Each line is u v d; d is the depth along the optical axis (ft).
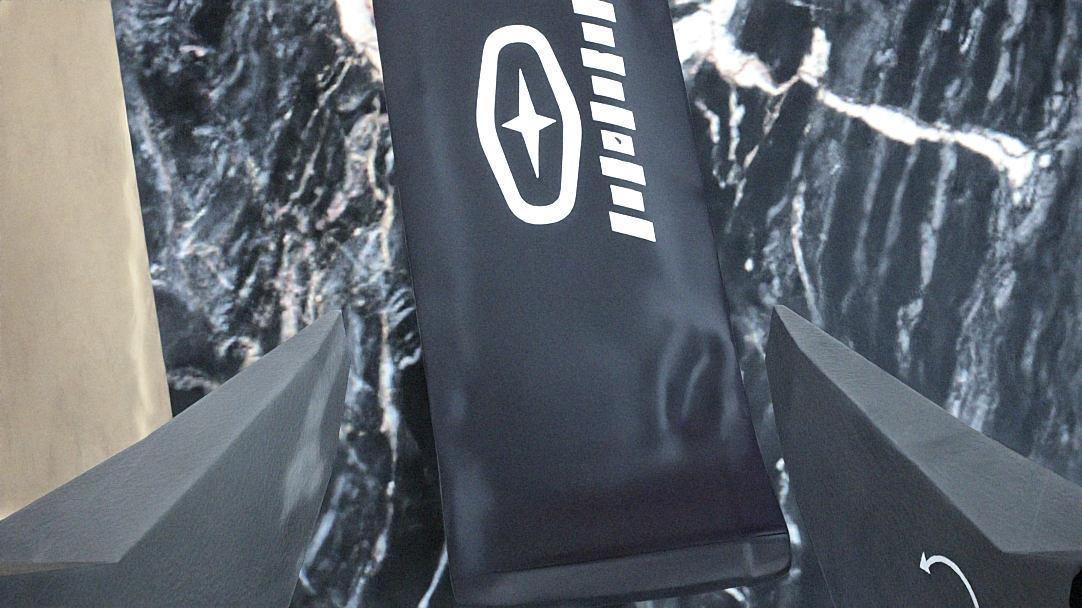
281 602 0.346
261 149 0.647
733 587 0.563
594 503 0.568
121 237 0.648
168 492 0.269
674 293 0.600
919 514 0.279
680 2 0.648
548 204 0.605
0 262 0.649
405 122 0.604
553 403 0.587
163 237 0.643
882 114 0.634
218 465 0.289
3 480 0.632
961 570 0.257
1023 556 0.228
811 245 0.626
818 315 0.620
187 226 0.643
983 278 0.619
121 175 0.653
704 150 0.635
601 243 0.603
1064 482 0.268
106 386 0.636
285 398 0.337
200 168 0.647
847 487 0.329
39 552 0.241
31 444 0.634
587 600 0.559
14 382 0.639
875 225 0.625
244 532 0.310
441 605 0.608
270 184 0.644
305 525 0.365
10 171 0.656
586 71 0.615
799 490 0.377
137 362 0.637
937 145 0.630
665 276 0.600
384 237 0.637
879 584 0.310
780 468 0.610
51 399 0.637
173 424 0.309
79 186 0.653
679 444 0.584
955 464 0.278
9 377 0.640
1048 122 0.629
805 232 0.627
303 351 0.366
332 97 0.649
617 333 0.596
